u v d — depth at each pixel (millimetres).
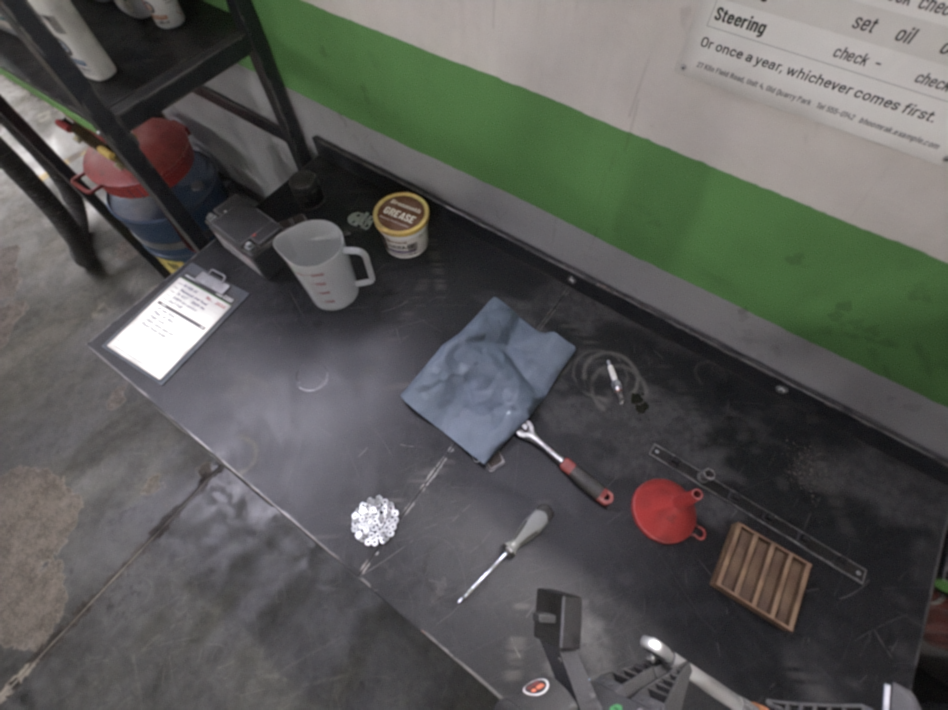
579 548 733
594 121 668
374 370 885
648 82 584
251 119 1243
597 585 708
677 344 901
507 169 842
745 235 662
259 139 1334
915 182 498
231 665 1404
